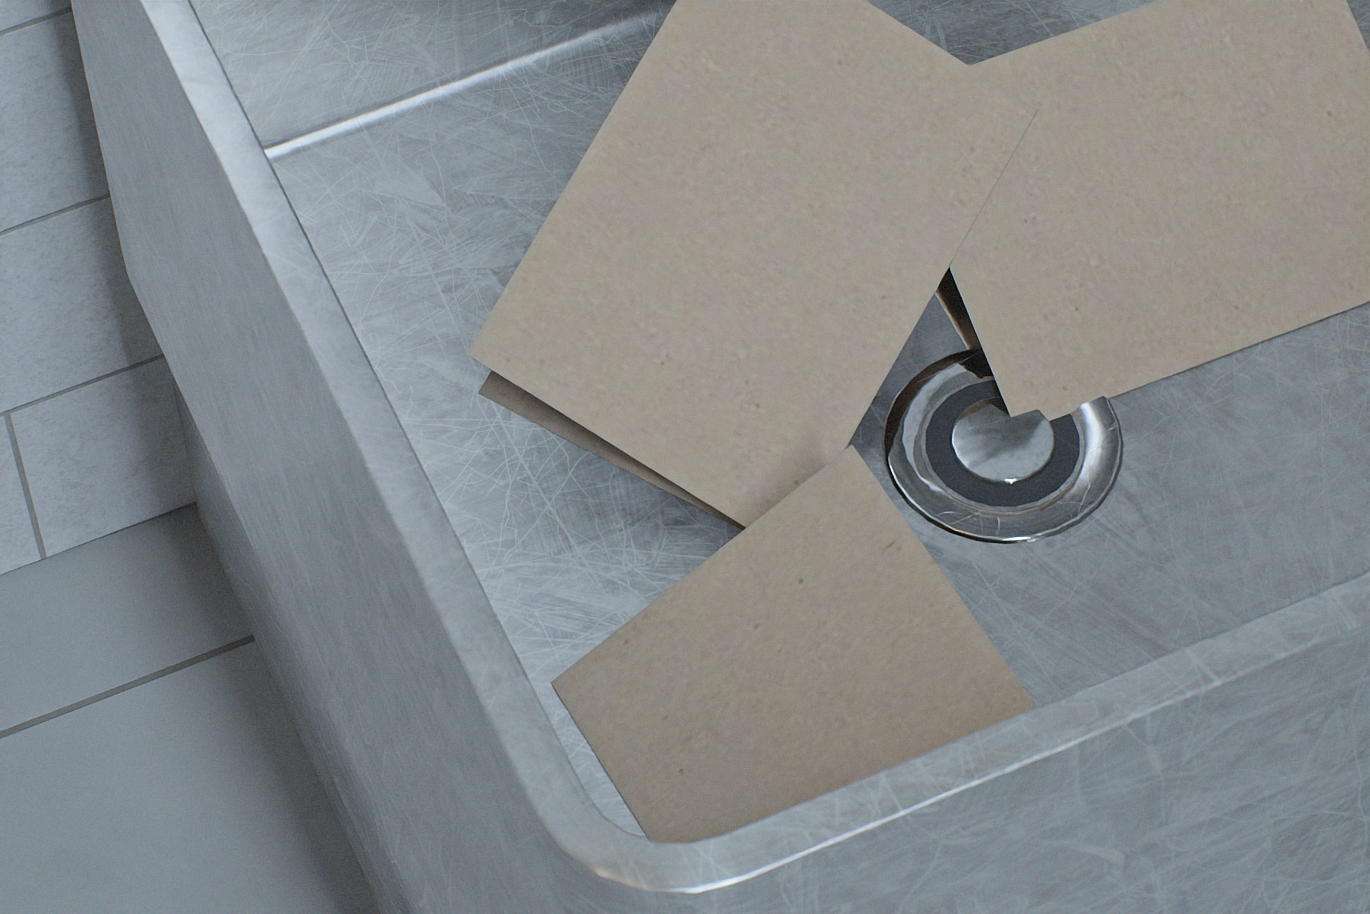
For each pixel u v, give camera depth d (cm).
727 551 132.3
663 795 129.9
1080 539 136.1
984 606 134.6
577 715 132.2
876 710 127.9
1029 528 136.2
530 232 144.6
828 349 137.1
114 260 150.9
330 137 147.5
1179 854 109.8
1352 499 136.7
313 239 144.7
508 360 135.2
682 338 136.3
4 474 157.5
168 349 141.0
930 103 138.7
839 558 130.5
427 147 147.2
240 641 160.4
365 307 142.8
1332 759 109.4
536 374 135.3
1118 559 135.5
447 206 145.5
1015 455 137.8
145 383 157.1
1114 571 135.3
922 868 103.9
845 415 136.9
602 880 100.7
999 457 137.8
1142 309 140.4
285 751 157.2
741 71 137.7
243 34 142.1
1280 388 139.6
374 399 109.4
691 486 135.7
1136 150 141.8
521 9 147.4
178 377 141.1
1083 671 132.9
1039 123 141.5
